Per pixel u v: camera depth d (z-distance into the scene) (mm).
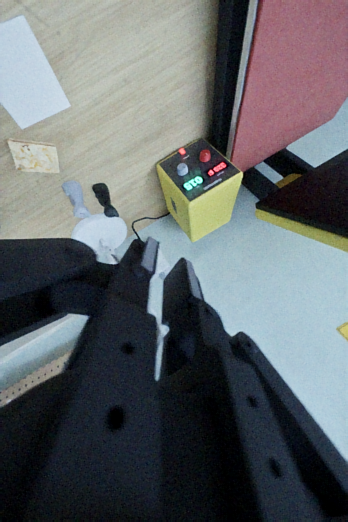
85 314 54
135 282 51
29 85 271
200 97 410
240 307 539
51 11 233
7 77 255
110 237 623
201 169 435
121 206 565
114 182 483
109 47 282
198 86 390
